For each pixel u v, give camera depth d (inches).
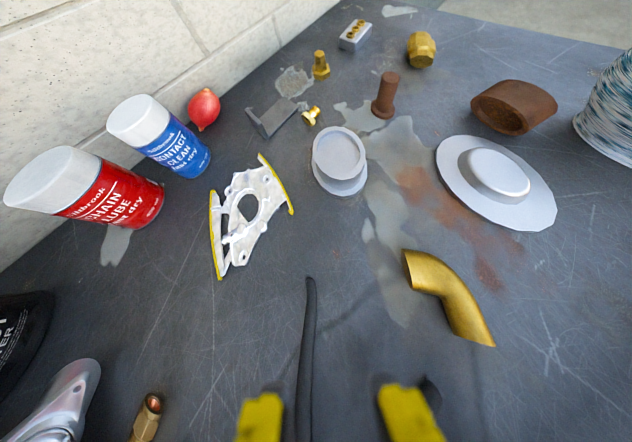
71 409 9.64
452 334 10.04
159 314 12.20
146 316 12.27
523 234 11.60
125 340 11.92
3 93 11.73
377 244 12.15
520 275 10.80
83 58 13.14
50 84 12.71
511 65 17.97
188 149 14.82
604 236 11.30
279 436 3.62
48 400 9.59
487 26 21.23
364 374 9.80
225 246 13.41
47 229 16.32
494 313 10.24
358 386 9.67
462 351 9.78
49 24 11.64
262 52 23.57
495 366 9.51
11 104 12.09
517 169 12.09
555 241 11.34
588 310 10.07
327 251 12.33
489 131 14.94
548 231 11.57
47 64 12.26
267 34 22.90
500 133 14.75
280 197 14.16
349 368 9.94
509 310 10.24
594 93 12.78
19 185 10.31
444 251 11.58
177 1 15.36
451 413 9.08
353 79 19.94
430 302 10.64
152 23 14.78
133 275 13.53
